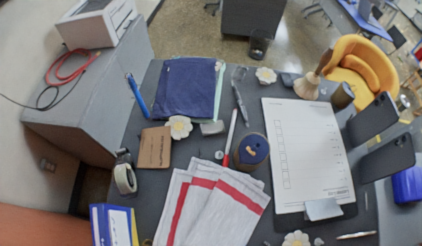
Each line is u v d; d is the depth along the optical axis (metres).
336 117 0.441
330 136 0.409
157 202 0.332
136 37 1.025
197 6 2.567
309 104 0.450
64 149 1.006
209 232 0.283
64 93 0.716
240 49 2.059
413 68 2.490
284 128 0.413
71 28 0.713
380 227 0.384
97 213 0.207
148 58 1.292
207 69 0.473
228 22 1.869
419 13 3.985
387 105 0.280
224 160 0.367
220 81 0.466
